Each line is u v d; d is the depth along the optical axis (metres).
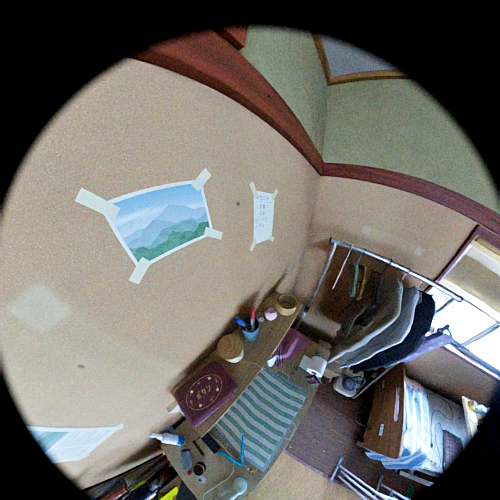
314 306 1.168
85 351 0.078
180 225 0.149
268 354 0.377
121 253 0.100
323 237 0.748
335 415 0.746
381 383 0.685
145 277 0.139
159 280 0.159
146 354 0.175
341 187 0.481
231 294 0.341
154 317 0.172
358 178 0.382
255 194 0.235
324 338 1.313
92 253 0.071
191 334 0.269
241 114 0.100
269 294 0.614
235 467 0.234
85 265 0.068
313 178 0.456
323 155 0.421
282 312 0.496
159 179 0.095
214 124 0.091
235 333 0.444
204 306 0.271
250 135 0.138
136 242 0.110
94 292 0.083
